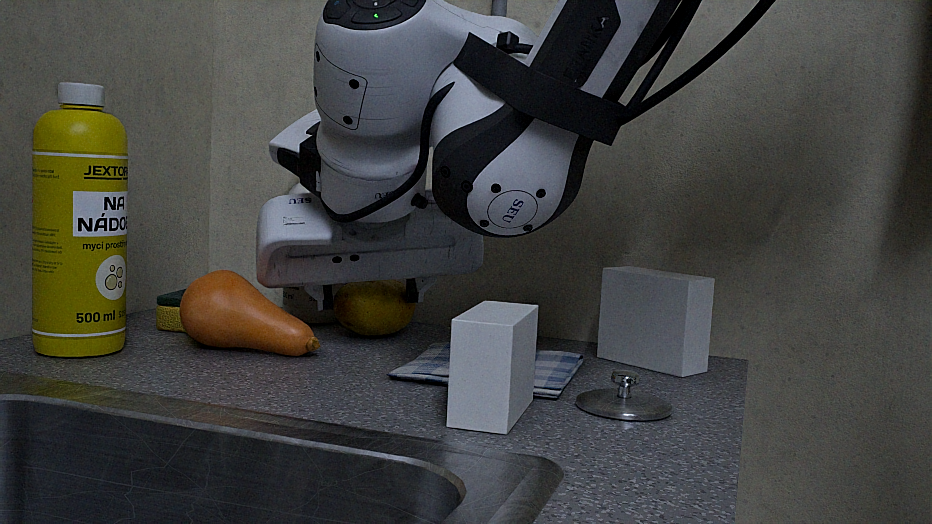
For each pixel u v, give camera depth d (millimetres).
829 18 786
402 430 548
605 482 474
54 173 671
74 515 564
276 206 736
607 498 451
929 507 791
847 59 784
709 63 498
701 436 568
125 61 864
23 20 743
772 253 818
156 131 916
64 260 678
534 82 528
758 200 818
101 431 557
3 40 726
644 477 485
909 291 783
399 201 684
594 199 868
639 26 515
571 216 877
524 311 596
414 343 817
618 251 865
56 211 674
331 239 720
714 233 833
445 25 601
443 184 579
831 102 791
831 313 805
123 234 710
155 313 902
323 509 506
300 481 511
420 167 636
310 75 959
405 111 621
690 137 834
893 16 769
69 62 796
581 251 877
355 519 500
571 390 671
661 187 846
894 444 797
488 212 575
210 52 993
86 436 561
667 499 454
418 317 940
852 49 782
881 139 780
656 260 853
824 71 791
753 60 810
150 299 929
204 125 993
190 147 973
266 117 981
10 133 740
